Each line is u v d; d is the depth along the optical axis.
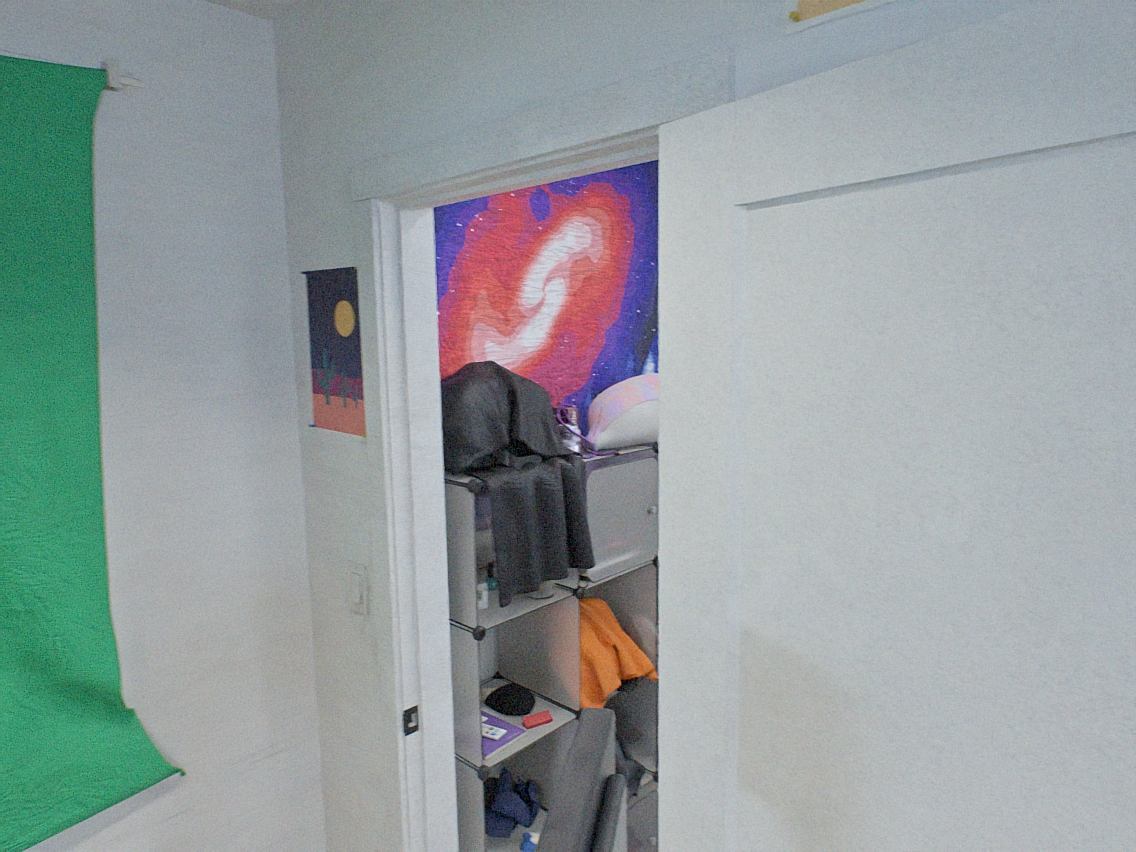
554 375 2.371
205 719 1.654
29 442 1.336
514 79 1.144
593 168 1.122
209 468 1.617
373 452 1.518
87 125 1.377
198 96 1.541
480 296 2.116
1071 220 0.584
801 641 0.827
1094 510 0.590
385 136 1.394
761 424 0.842
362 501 1.596
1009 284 0.623
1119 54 0.543
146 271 1.495
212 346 1.602
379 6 1.363
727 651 0.906
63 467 1.387
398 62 1.342
